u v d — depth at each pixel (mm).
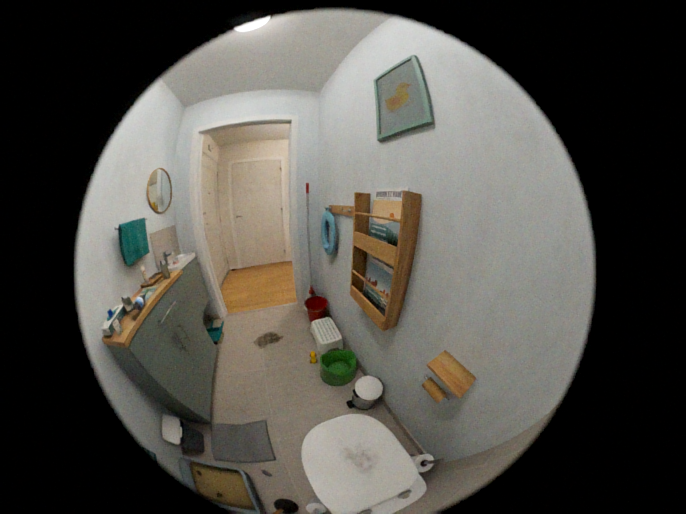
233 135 1592
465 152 249
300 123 1091
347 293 1160
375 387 744
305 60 437
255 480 227
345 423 430
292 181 1321
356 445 337
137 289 445
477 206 277
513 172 147
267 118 944
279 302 1925
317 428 409
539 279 138
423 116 299
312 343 1356
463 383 286
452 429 301
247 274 2648
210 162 1609
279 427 637
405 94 300
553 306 92
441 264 428
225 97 628
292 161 1237
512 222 194
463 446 204
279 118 987
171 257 905
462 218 330
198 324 856
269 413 719
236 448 399
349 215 916
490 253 269
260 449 453
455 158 286
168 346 448
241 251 2777
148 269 584
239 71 361
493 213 239
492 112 102
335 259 1286
